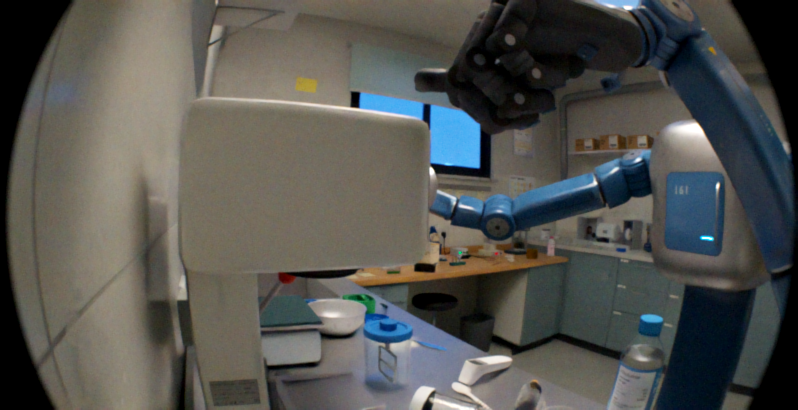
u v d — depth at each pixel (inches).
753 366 49.57
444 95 112.22
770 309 48.17
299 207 11.28
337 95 97.50
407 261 13.55
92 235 4.86
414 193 13.32
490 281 120.29
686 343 29.98
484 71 9.24
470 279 123.74
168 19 9.27
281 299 32.44
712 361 25.45
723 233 20.51
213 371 11.20
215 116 9.68
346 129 11.86
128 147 7.43
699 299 29.13
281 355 26.11
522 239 134.05
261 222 10.69
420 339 34.92
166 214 15.80
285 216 11.07
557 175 147.00
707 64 8.44
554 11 8.54
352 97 101.60
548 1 8.28
